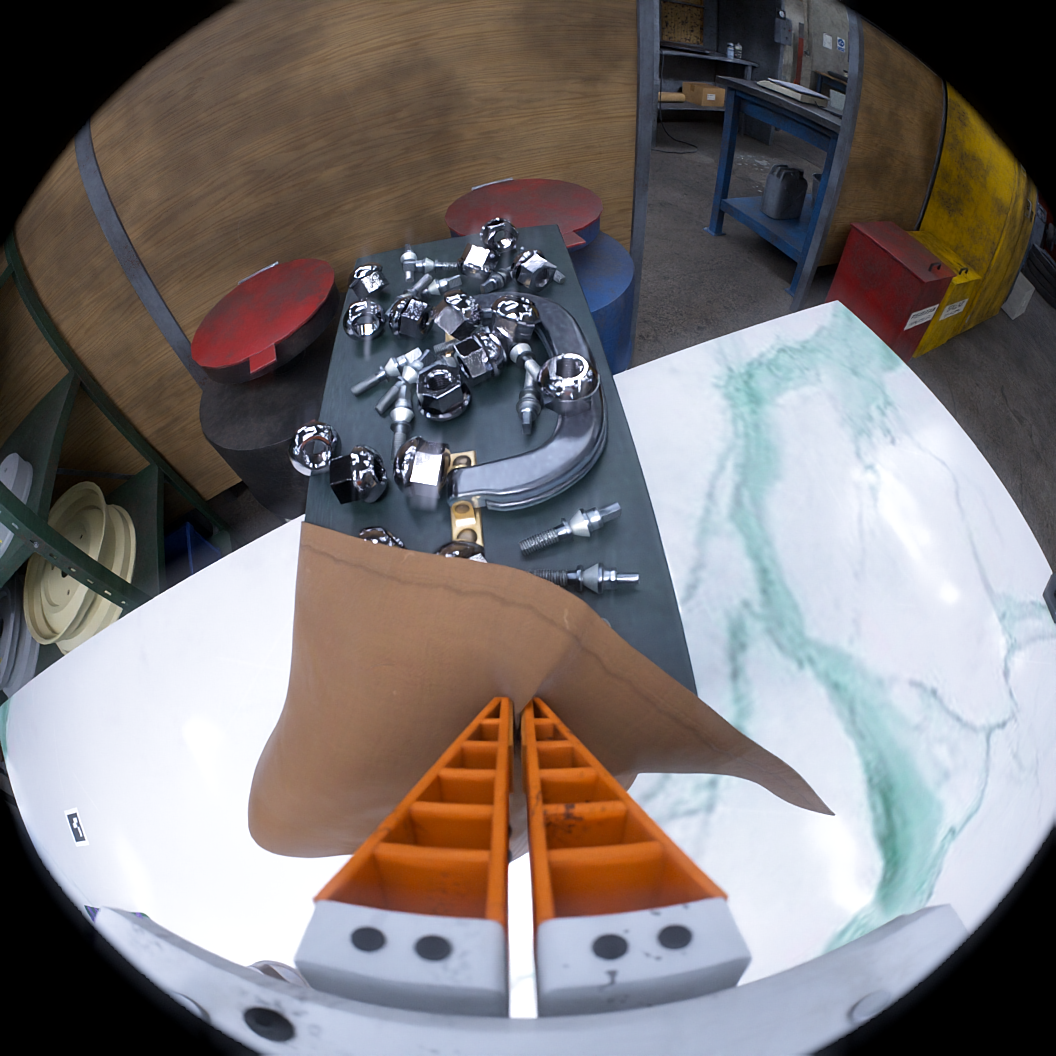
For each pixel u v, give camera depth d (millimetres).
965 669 388
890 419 560
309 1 328
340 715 145
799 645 432
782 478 524
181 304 724
